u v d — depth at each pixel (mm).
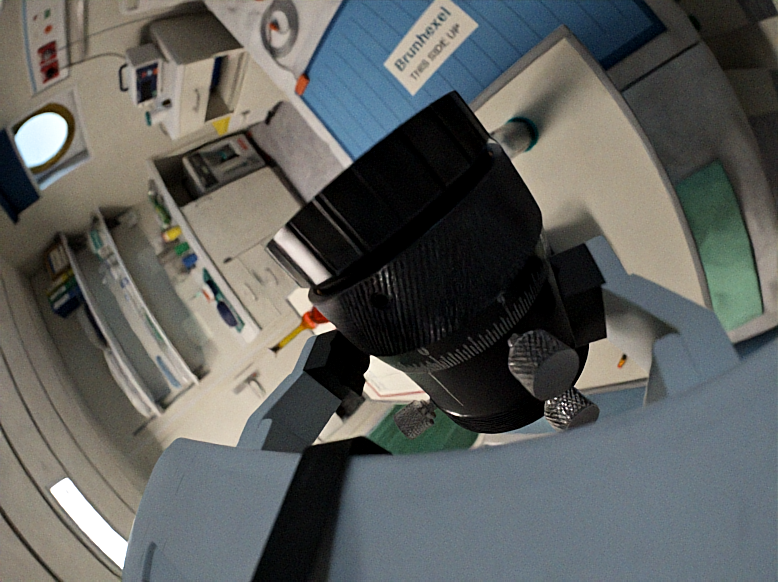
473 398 78
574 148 235
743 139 213
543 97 226
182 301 1861
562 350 51
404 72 552
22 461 348
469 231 57
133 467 1271
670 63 252
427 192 54
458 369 73
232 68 1141
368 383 810
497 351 70
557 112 226
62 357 1222
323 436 1825
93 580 252
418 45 497
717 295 352
